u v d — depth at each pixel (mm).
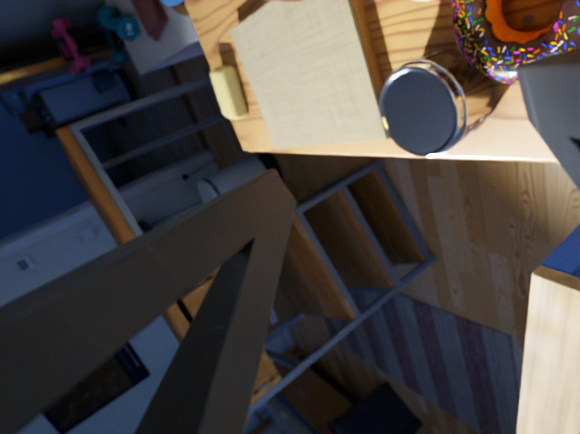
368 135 426
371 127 416
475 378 1759
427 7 321
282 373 3510
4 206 5896
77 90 4080
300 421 3031
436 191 1399
